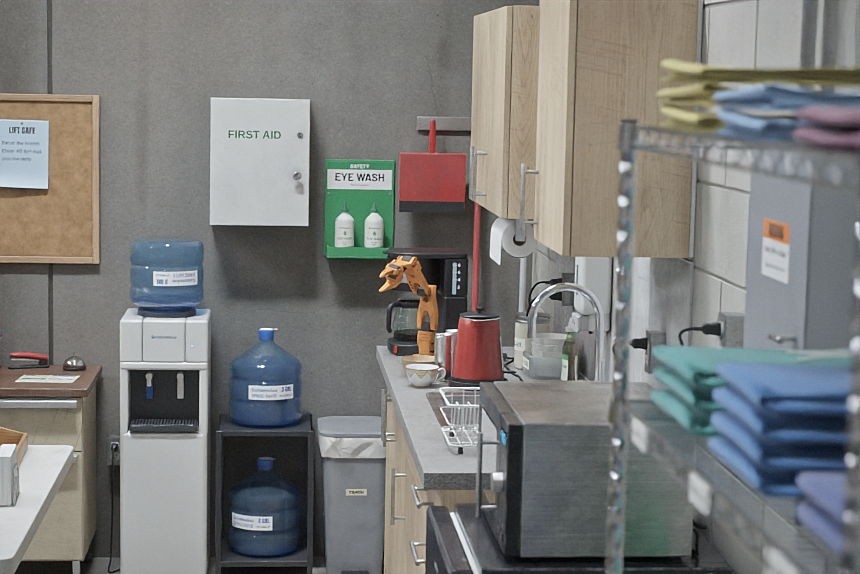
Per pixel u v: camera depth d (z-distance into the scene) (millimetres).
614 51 3989
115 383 6534
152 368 6170
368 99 6491
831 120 1669
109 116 6417
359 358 6603
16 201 6408
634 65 3997
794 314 2935
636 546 3544
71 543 6086
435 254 5735
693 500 2065
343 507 6320
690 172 4038
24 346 6489
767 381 1991
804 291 2881
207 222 6493
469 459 4220
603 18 3978
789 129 1927
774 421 1947
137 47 6396
